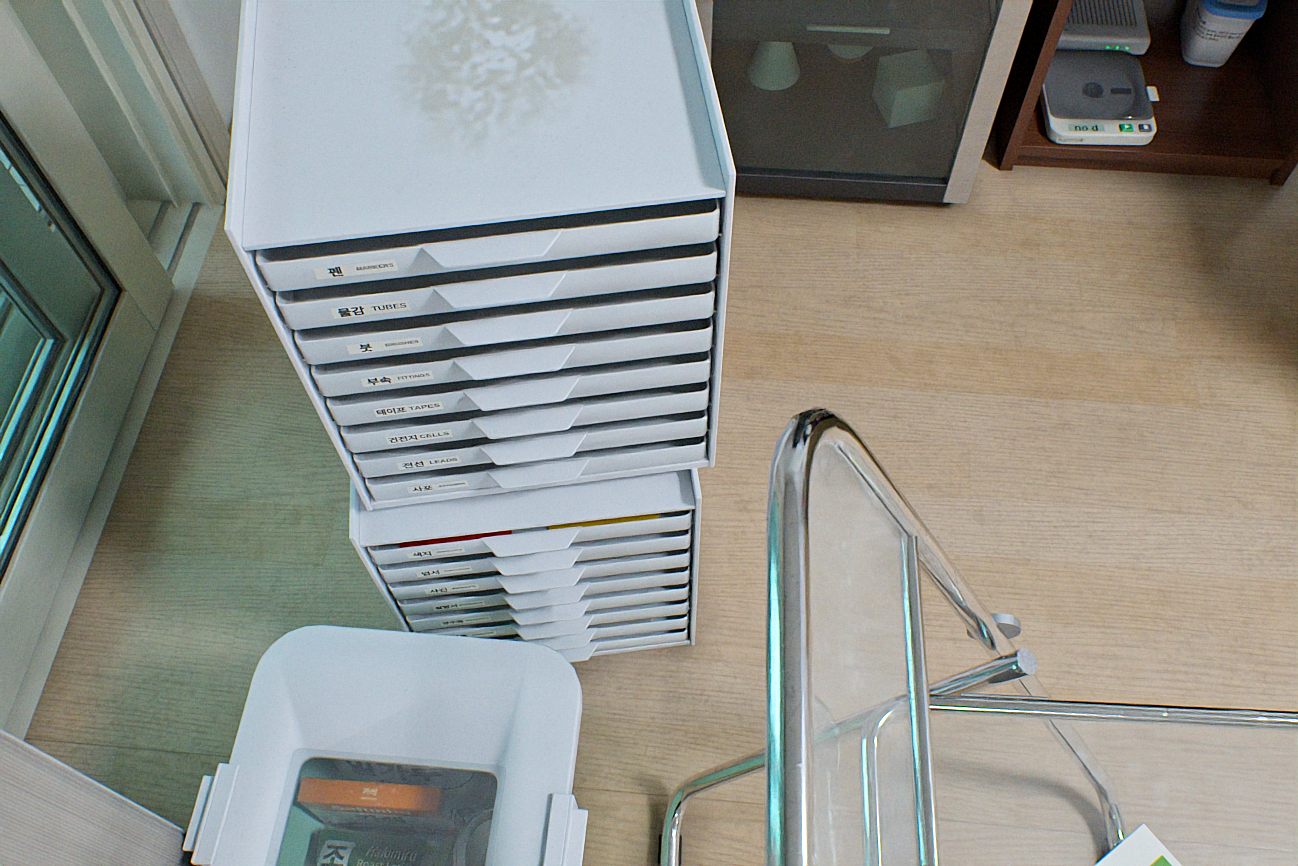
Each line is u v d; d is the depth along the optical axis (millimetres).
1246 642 1259
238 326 1506
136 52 1376
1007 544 1325
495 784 1190
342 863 1048
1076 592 1293
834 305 1508
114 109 1469
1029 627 1272
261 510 1364
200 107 1506
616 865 1149
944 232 1569
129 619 1295
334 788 1027
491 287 718
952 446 1394
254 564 1328
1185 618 1274
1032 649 1259
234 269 1556
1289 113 1562
